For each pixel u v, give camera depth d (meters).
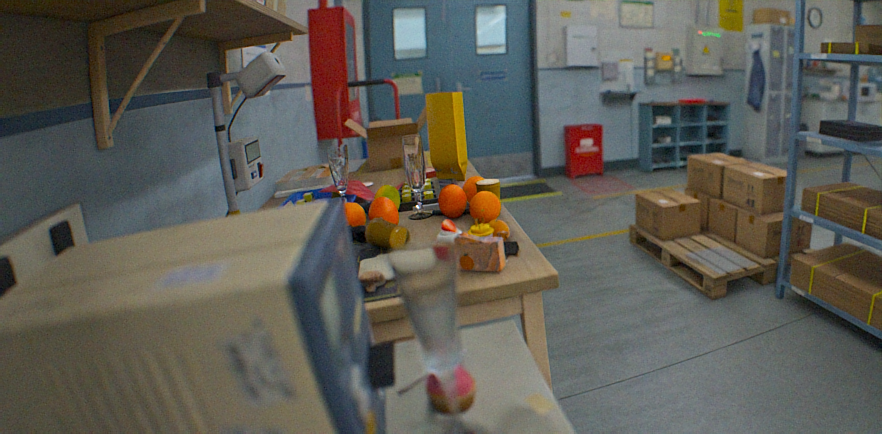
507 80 4.803
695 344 2.061
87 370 0.192
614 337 2.109
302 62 1.998
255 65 0.649
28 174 0.256
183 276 0.268
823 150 6.550
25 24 0.219
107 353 0.203
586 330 2.161
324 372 0.311
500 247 0.835
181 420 0.247
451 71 4.478
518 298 0.846
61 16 0.281
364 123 4.046
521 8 4.647
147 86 0.584
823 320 2.246
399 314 0.712
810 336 2.108
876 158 6.814
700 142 5.705
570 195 4.460
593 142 5.095
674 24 5.432
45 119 0.287
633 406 1.654
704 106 5.608
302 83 1.998
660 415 1.609
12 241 0.206
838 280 2.092
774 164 6.062
